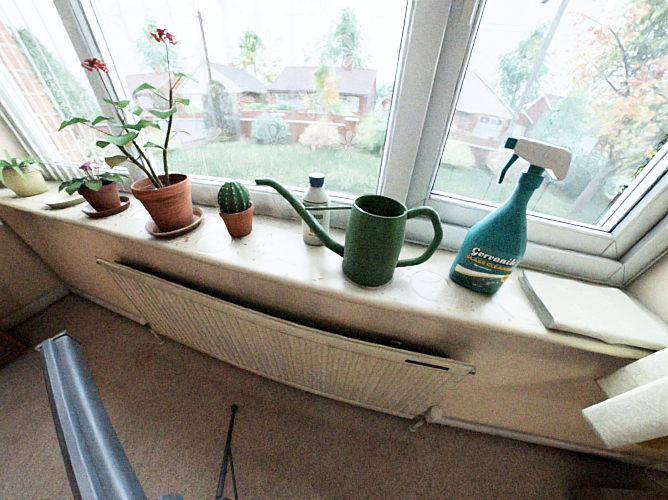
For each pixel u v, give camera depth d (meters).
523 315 0.336
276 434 0.754
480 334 0.454
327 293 0.368
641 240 0.366
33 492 0.523
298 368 0.668
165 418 0.745
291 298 0.542
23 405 0.693
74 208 0.540
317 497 0.611
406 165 0.411
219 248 0.432
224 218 0.427
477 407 0.675
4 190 0.624
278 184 0.342
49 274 1.074
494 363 0.505
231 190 0.406
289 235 0.492
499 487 0.637
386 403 0.672
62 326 0.993
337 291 0.365
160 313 0.737
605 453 0.663
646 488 0.615
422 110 0.347
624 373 0.278
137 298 0.723
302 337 0.522
